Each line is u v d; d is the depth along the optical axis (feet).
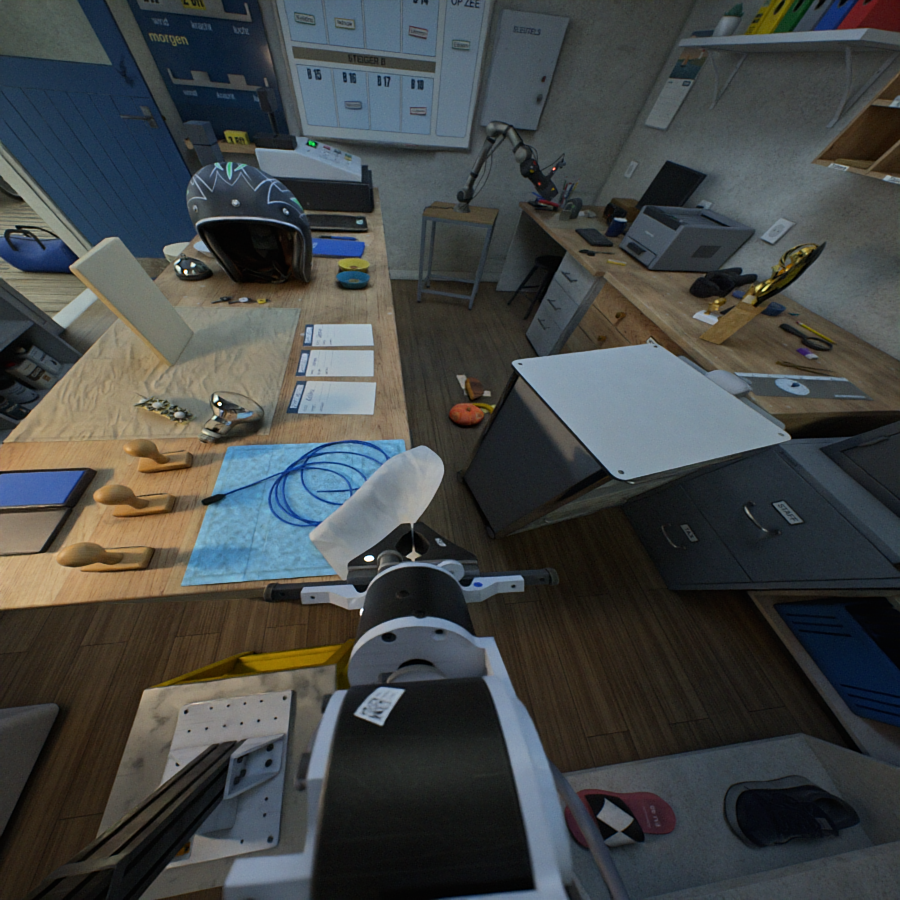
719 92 4.857
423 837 0.216
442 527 4.354
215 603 3.575
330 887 0.203
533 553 4.207
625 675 3.409
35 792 2.608
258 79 5.459
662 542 4.068
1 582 1.133
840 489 2.504
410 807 0.227
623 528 4.537
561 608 3.795
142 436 1.583
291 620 3.520
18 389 4.717
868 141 3.195
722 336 3.203
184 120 5.839
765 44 3.675
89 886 0.925
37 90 5.105
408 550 0.851
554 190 5.760
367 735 0.267
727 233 4.487
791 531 2.741
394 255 8.556
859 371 3.143
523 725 0.292
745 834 2.463
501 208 7.707
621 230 5.734
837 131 3.678
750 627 3.806
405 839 0.216
